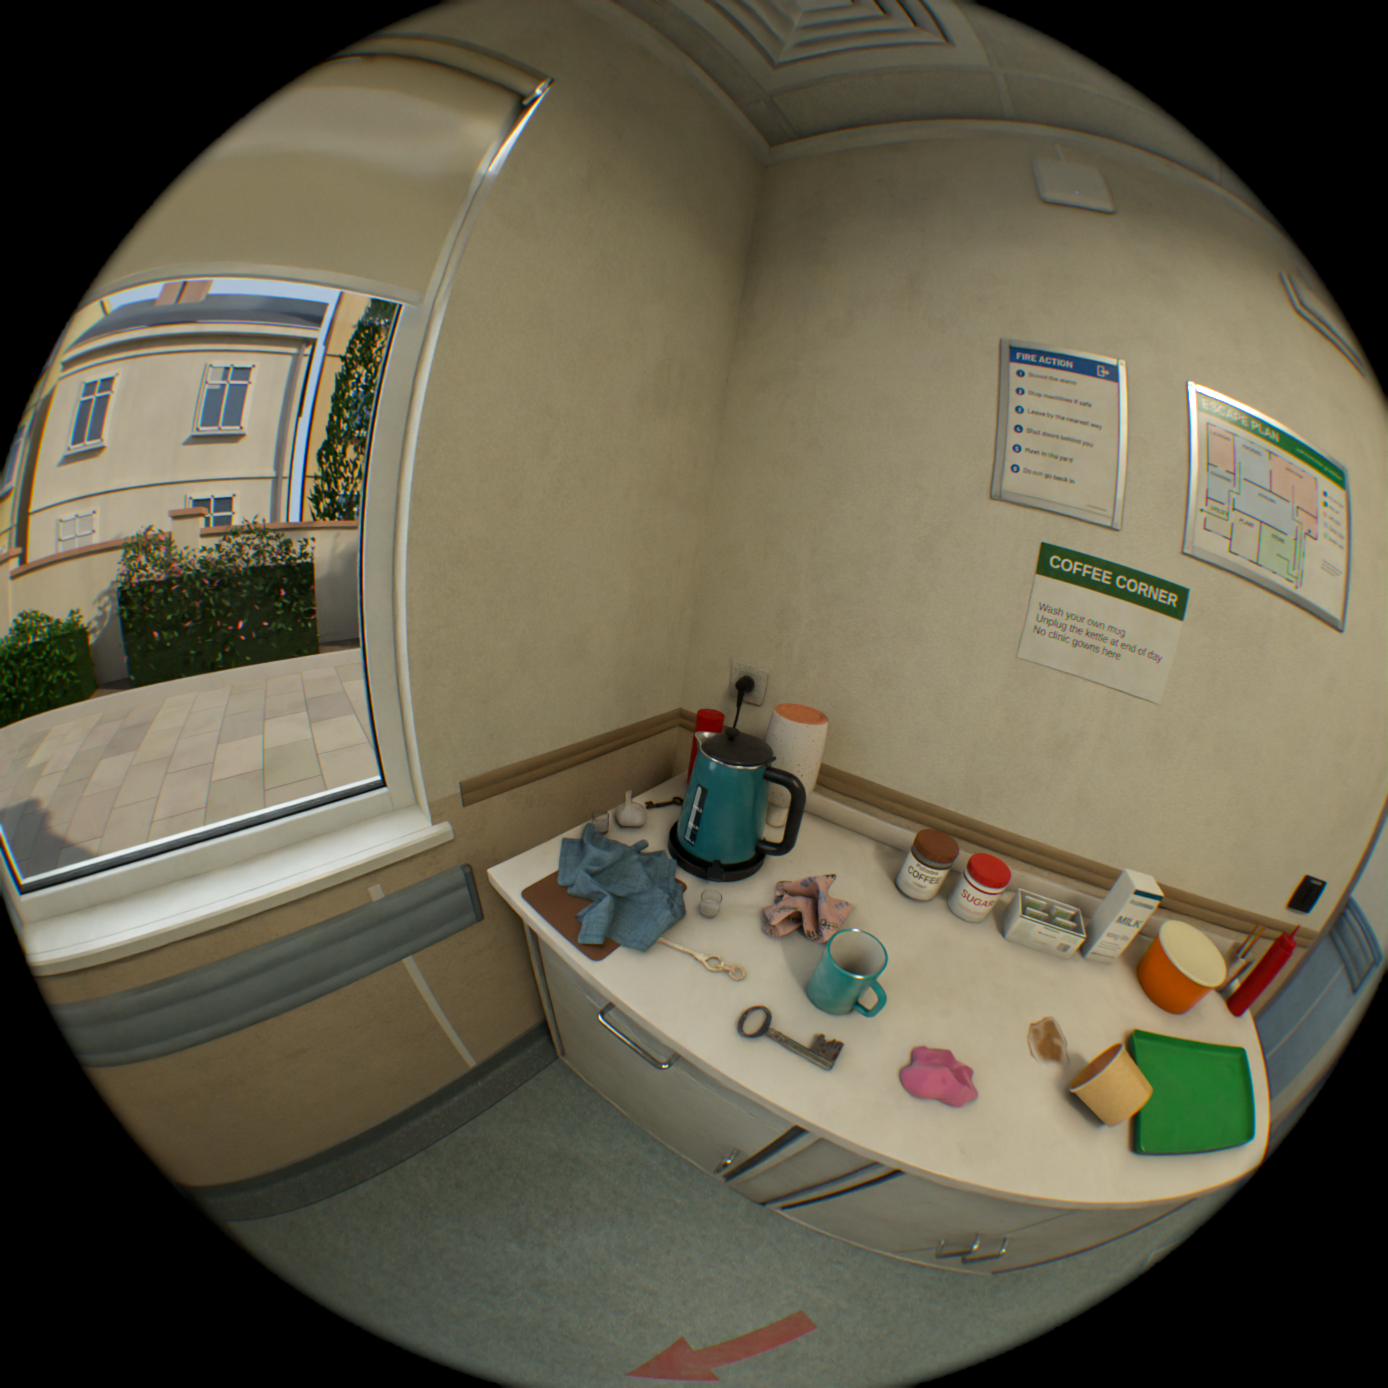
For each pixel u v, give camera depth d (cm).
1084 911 53.0
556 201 33.3
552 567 62.8
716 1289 25.4
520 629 61.3
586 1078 76.5
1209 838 37.7
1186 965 27.6
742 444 82.5
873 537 71.3
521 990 81.1
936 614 67.3
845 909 55.6
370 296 26.4
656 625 88.7
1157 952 34.0
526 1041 86.4
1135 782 48.1
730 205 57.0
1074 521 49.3
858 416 67.2
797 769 72.5
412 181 19.1
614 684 83.2
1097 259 28.4
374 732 51.6
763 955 49.8
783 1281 27.0
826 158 47.9
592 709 80.0
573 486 60.6
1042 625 56.1
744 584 89.1
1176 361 27.7
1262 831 29.2
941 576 65.4
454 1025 63.9
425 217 24.5
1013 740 62.0
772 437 78.3
